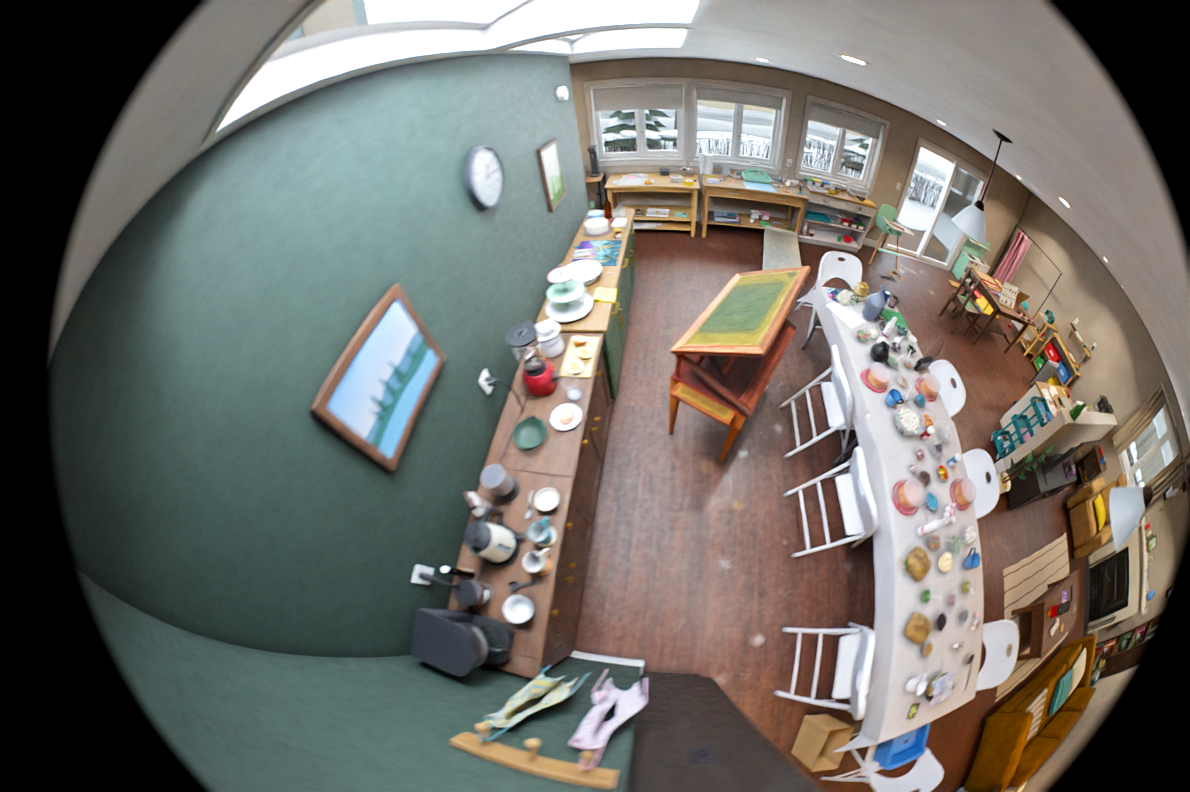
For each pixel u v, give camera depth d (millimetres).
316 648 409
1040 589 913
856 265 2437
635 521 2084
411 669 652
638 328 3124
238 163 194
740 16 486
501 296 1526
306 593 449
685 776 395
